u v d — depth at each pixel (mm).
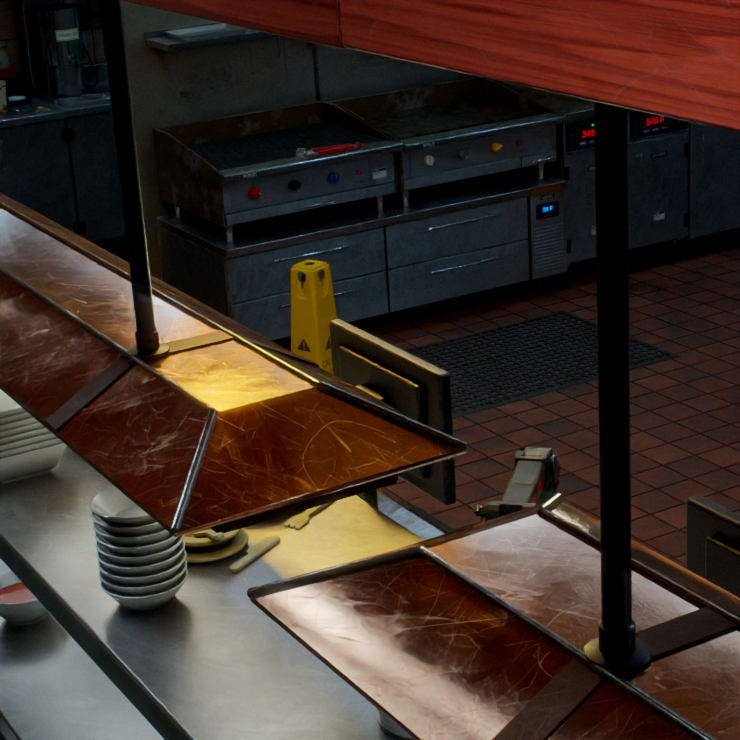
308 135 8028
